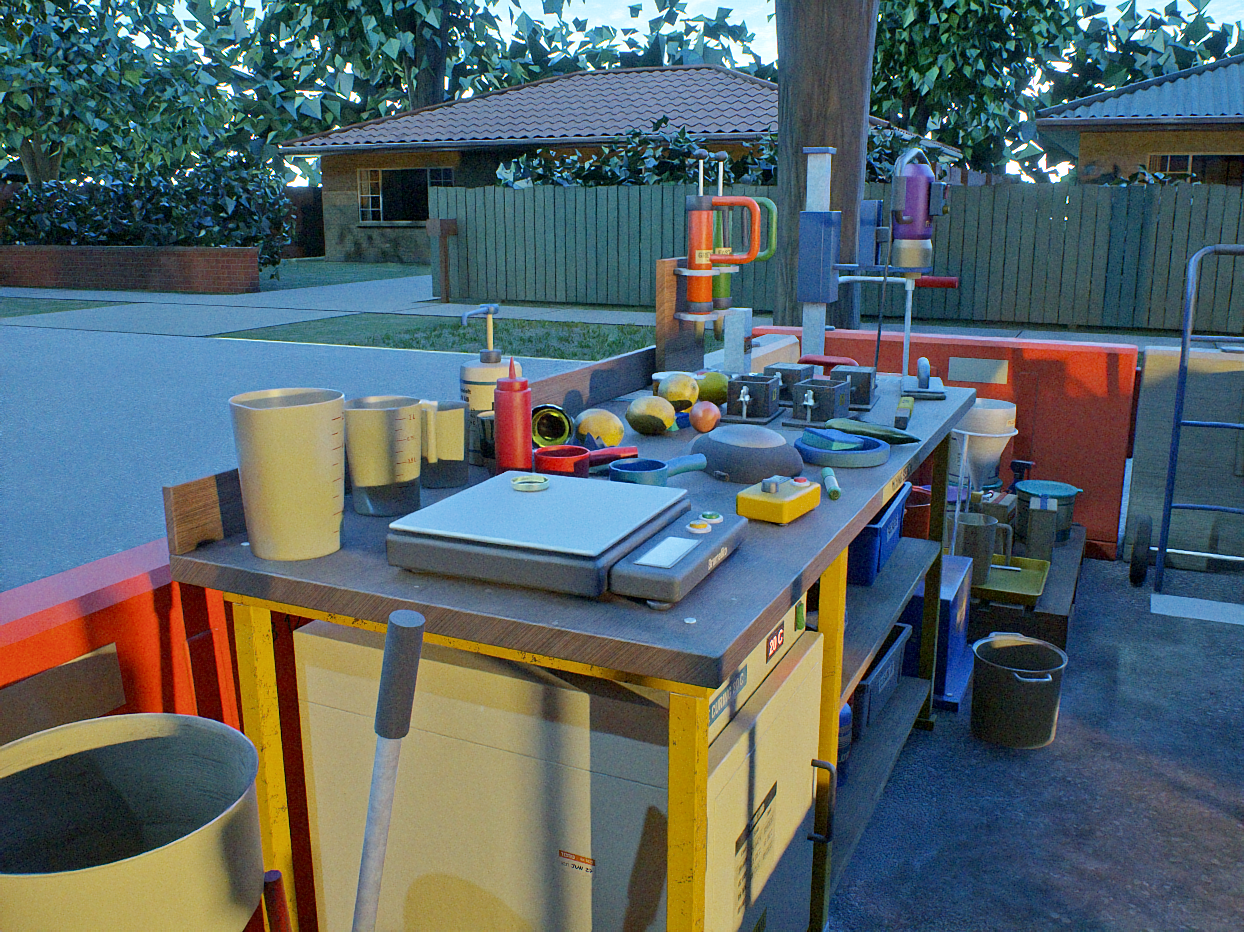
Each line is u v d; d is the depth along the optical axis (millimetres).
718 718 1360
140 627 1515
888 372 4344
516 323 11842
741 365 3064
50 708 1384
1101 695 2912
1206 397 3863
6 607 1404
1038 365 4097
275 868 1493
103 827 1213
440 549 1256
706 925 1297
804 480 1540
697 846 1189
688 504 1432
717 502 1606
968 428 3235
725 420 2189
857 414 2247
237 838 1041
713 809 1276
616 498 1392
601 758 1284
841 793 2175
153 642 1536
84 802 1196
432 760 1400
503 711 1333
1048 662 2733
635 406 2058
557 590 1205
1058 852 2201
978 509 3794
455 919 1442
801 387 2165
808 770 1676
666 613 1171
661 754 1247
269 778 1465
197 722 1194
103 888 933
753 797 1417
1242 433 3822
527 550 1223
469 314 1720
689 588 1199
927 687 2656
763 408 2198
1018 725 2617
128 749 1204
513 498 1393
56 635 1394
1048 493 3678
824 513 1547
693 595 1225
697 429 2072
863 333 4389
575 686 1293
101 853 1205
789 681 1527
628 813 1284
